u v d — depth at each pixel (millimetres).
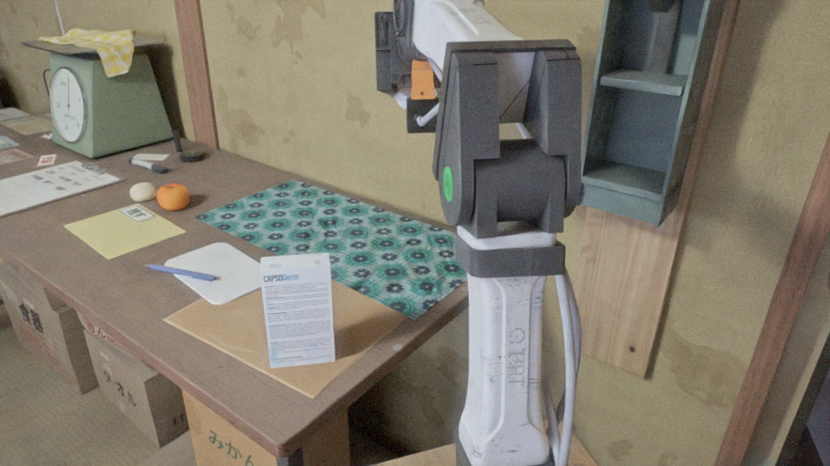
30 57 2161
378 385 1529
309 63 1273
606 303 1001
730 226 854
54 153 1529
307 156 1385
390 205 1271
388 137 1206
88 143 1469
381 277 974
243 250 1057
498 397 443
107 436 1582
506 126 1026
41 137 1653
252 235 1110
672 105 819
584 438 1162
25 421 1627
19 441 1562
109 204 1235
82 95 1435
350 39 1178
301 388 728
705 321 927
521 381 441
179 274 963
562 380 1146
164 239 1090
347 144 1288
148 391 1462
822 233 780
